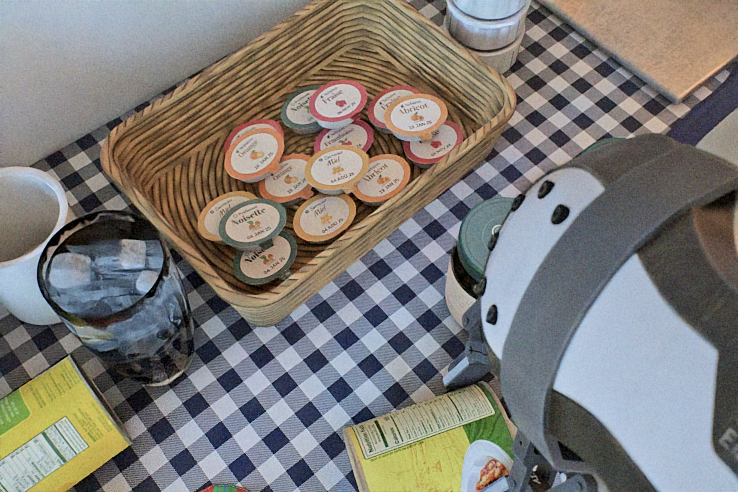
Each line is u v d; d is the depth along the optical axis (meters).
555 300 0.223
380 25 0.751
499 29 0.704
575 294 0.218
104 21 0.671
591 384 0.211
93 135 0.731
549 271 0.227
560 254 0.225
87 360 0.622
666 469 0.182
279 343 0.627
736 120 0.322
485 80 0.683
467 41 0.721
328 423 0.594
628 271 0.211
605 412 0.205
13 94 0.662
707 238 0.205
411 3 0.812
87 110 0.724
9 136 0.689
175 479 0.576
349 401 0.603
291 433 0.591
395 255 0.666
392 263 0.662
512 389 0.242
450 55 0.700
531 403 0.234
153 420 0.597
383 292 0.648
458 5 0.695
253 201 0.645
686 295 0.194
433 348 0.624
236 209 0.640
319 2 0.716
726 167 0.220
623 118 0.735
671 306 0.195
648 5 0.786
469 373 0.536
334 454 0.583
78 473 0.537
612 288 0.212
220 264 0.656
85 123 0.733
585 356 0.214
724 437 0.170
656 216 0.213
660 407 0.188
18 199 0.616
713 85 0.753
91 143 0.726
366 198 0.667
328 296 0.647
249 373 0.615
